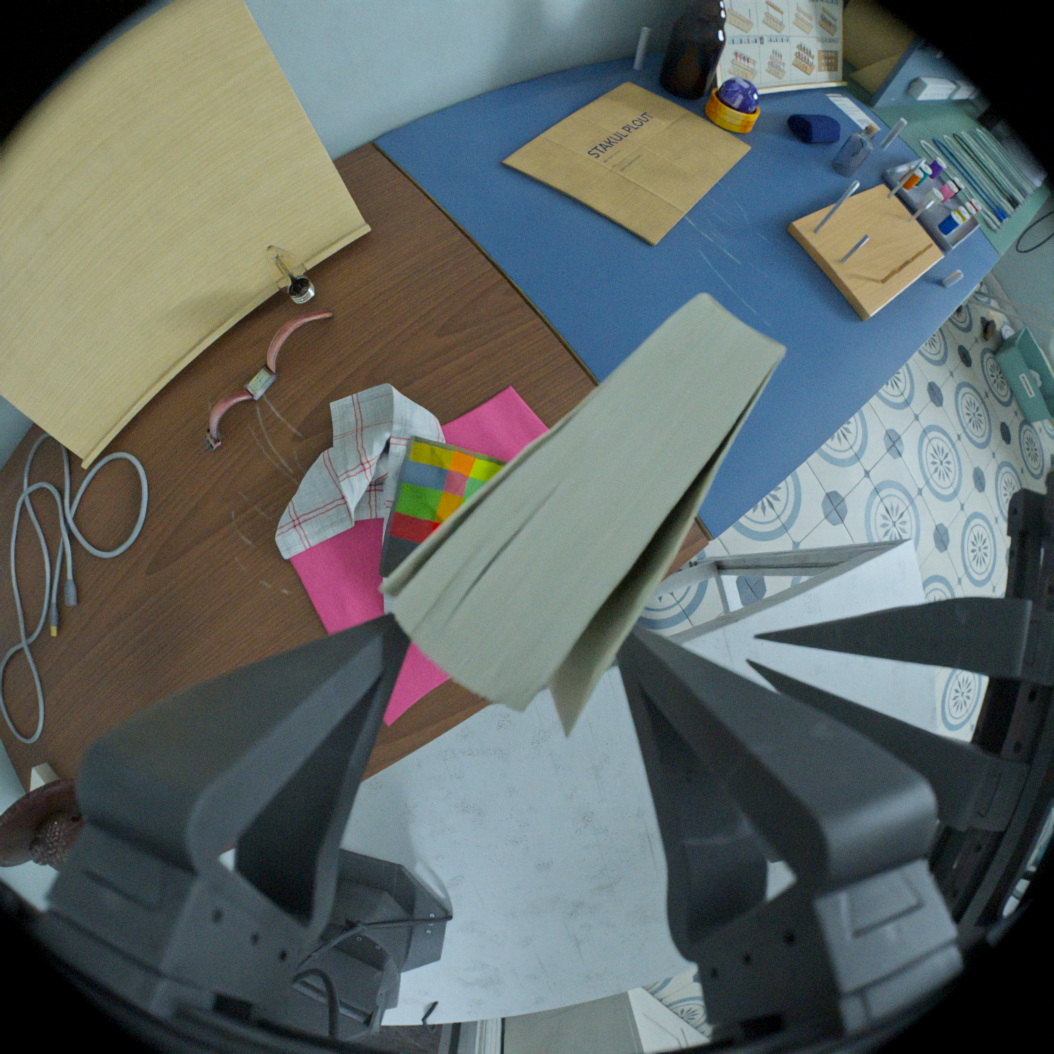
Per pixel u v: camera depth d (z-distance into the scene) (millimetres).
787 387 387
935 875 71
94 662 359
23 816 153
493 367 388
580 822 400
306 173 324
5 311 219
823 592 423
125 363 344
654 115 423
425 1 274
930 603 80
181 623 365
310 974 183
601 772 406
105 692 356
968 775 59
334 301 397
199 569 370
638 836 398
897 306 401
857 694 410
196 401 387
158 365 370
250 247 348
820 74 430
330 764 72
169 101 200
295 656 70
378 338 392
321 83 321
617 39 424
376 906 353
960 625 72
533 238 403
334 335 392
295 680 62
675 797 70
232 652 363
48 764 343
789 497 1144
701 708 63
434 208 408
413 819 401
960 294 407
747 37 353
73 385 317
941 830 78
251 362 391
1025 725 61
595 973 376
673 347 98
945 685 1076
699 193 407
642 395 96
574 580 87
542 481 92
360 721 81
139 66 159
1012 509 90
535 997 371
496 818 401
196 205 286
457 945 382
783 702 60
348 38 282
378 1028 315
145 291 311
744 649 418
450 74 395
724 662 417
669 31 427
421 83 390
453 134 422
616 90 429
